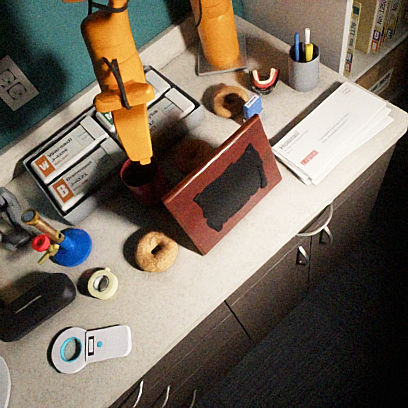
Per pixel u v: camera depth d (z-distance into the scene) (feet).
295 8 3.187
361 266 5.144
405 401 4.337
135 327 2.396
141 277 2.549
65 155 2.997
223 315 2.914
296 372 4.701
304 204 2.558
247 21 3.553
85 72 3.110
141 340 2.350
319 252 3.699
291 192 2.620
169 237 2.581
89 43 1.819
